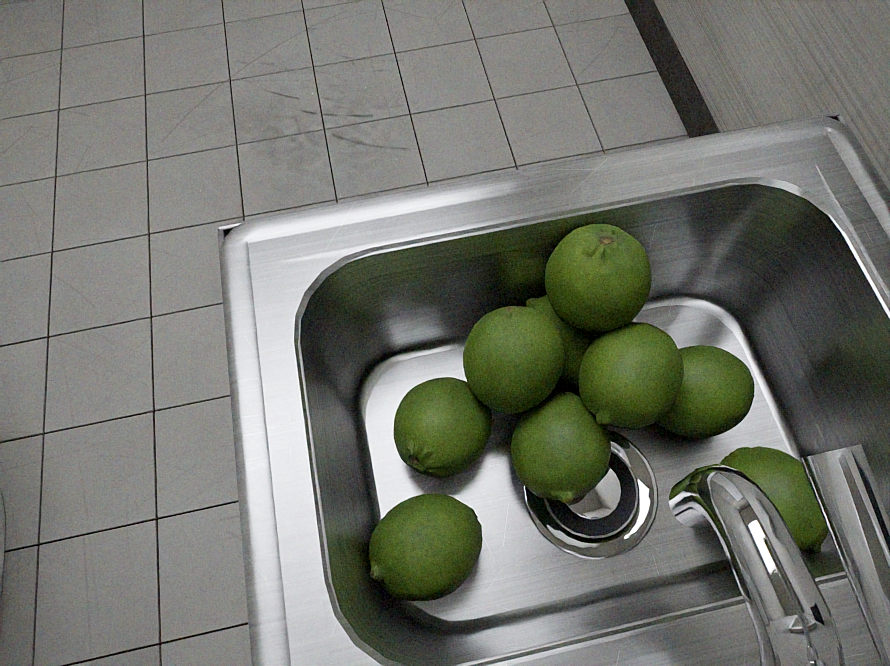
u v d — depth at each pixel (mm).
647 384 363
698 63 1343
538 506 430
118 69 1549
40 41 1592
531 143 1436
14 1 1654
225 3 1638
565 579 412
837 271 384
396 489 437
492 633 365
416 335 465
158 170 1421
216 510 1114
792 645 197
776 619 200
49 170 1426
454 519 373
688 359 410
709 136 402
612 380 368
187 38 1589
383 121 1469
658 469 440
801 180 389
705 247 444
